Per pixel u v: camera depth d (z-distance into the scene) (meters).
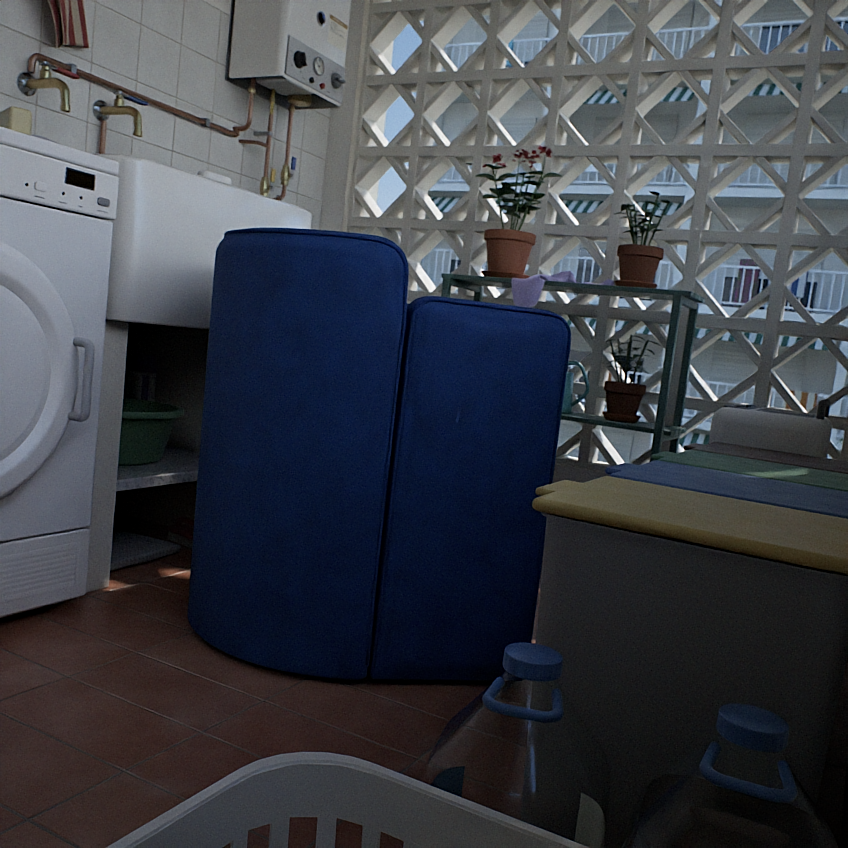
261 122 2.770
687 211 2.555
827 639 0.749
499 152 2.813
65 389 1.462
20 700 1.244
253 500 1.416
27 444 1.420
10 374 1.371
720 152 2.486
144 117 2.351
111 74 2.236
